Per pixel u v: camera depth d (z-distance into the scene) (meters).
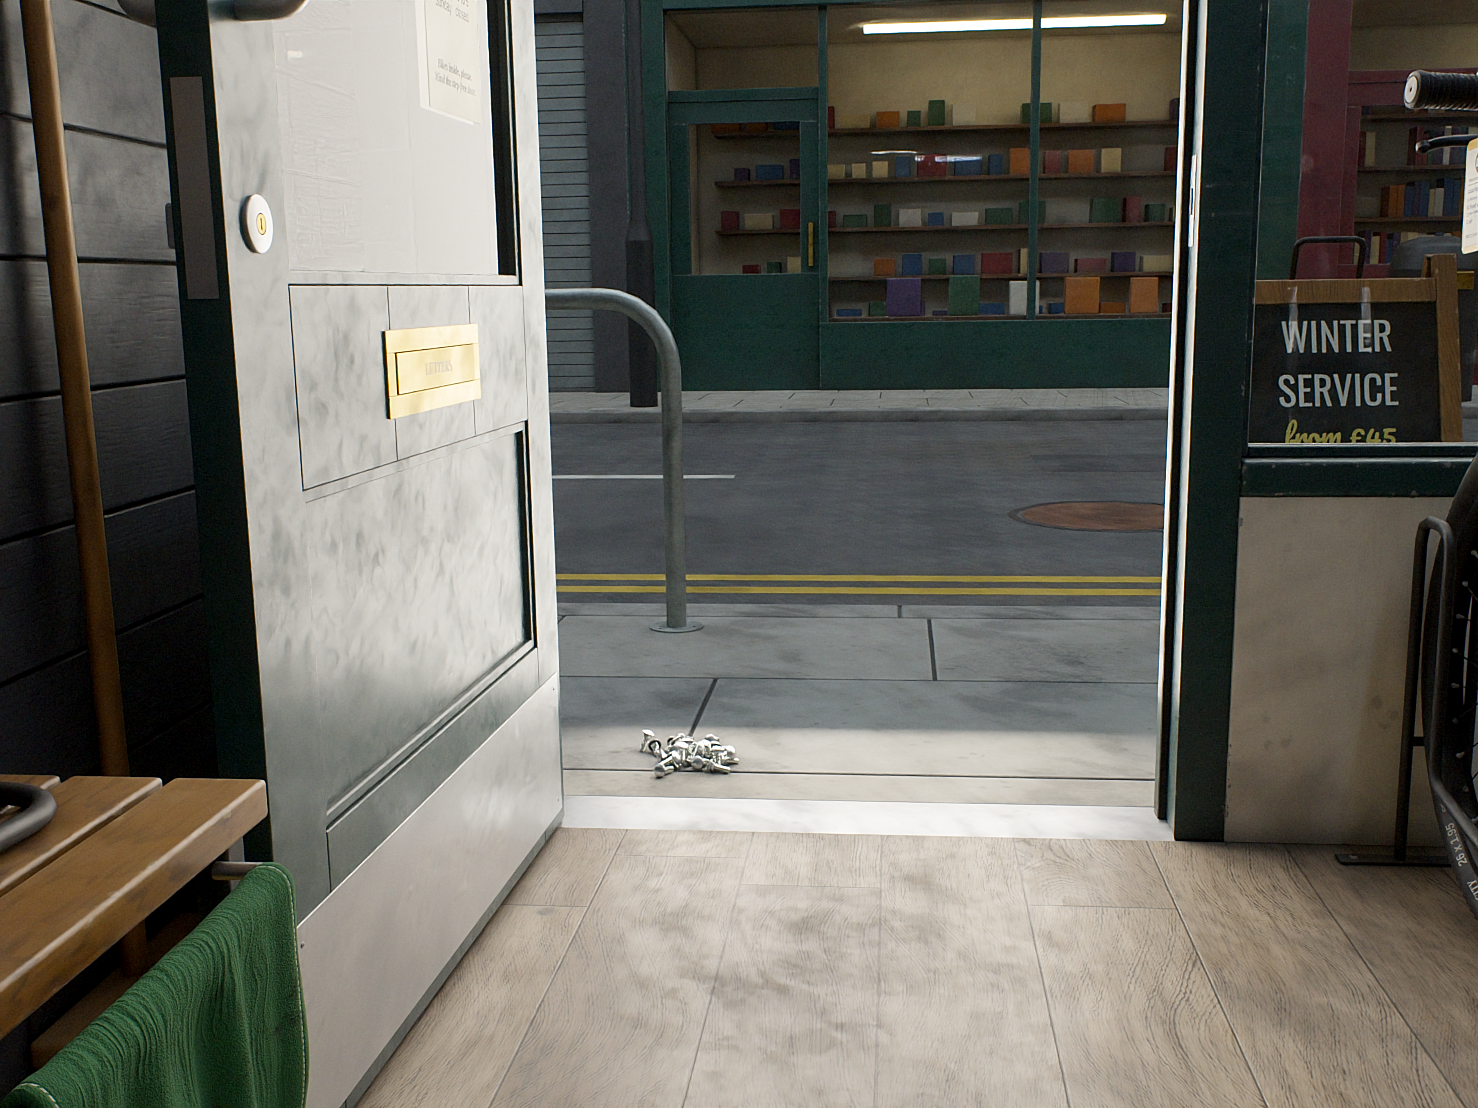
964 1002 1.654
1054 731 2.648
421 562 1.646
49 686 1.311
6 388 1.245
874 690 2.935
